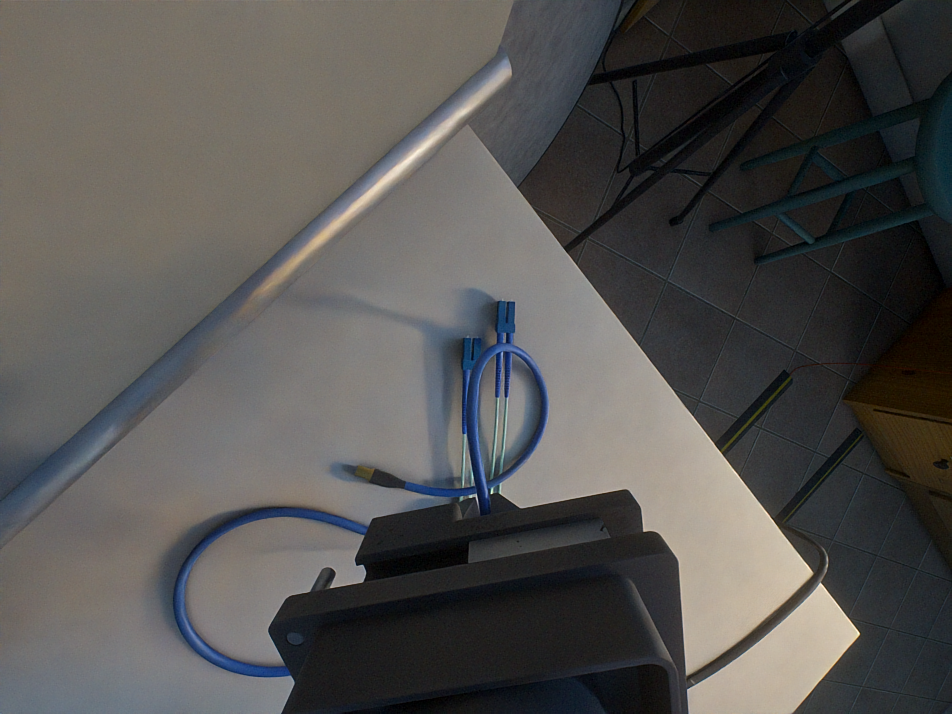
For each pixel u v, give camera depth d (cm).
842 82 107.4
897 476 133.1
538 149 77.9
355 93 9.5
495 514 10.3
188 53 5.6
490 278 21.1
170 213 7.9
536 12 41.2
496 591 8.1
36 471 12.8
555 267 21.9
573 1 45.2
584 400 23.6
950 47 92.2
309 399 19.7
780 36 43.8
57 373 9.4
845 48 105.3
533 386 22.7
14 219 5.6
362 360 20.0
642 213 98.4
